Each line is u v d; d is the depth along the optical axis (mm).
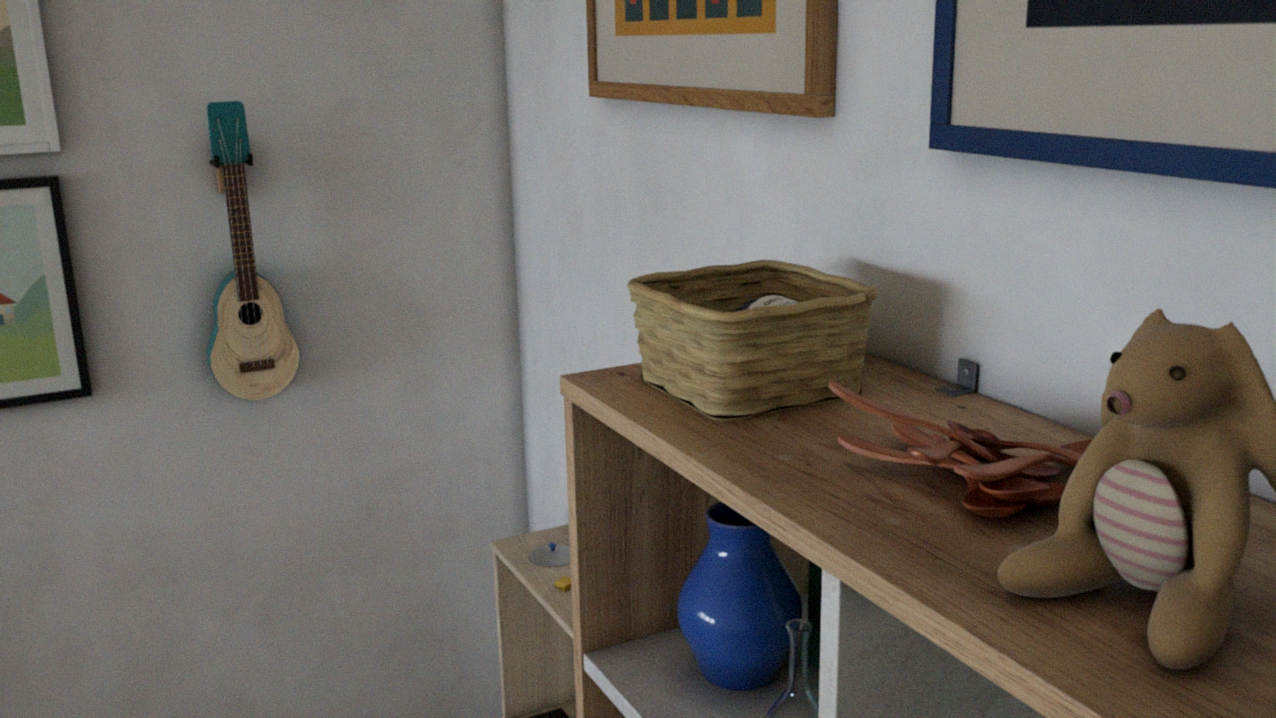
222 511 2165
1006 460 901
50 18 1853
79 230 1944
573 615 1325
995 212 1104
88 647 2112
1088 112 964
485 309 2310
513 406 2388
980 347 1149
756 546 1205
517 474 2430
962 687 911
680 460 1016
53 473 2015
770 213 1456
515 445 2412
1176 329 678
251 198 2058
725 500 952
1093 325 1017
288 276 2119
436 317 2267
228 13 1970
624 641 1345
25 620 2051
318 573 2280
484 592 2460
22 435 1978
